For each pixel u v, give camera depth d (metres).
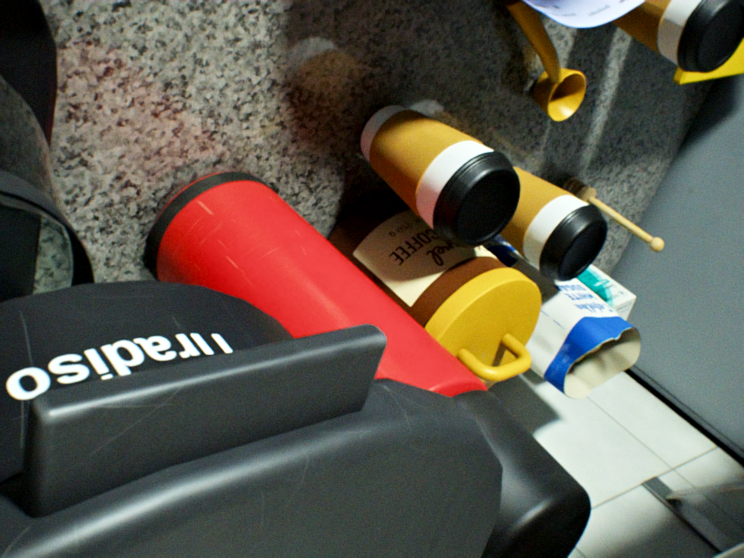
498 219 0.544
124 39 0.431
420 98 0.596
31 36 0.359
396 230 0.591
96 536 0.114
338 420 0.145
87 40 0.419
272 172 0.547
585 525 0.389
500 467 0.190
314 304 0.432
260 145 0.528
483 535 0.204
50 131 0.391
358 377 0.143
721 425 0.885
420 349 0.414
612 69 0.728
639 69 0.755
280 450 0.135
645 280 0.939
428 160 0.525
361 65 0.544
